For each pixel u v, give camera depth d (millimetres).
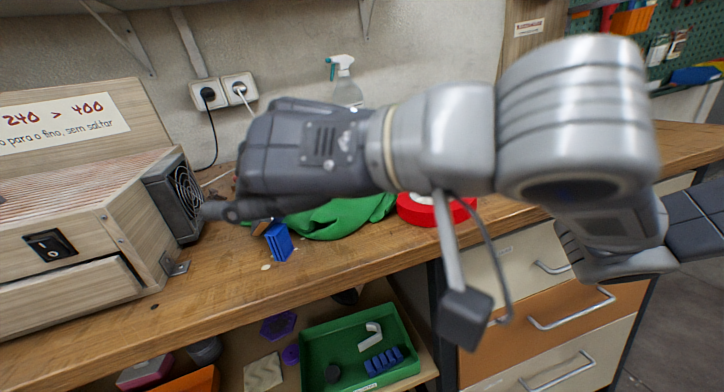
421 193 174
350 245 396
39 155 518
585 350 720
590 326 676
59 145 519
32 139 506
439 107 156
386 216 449
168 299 356
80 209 316
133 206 365
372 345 656
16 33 674
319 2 814
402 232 404
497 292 513
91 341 317
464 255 447
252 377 629
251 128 201
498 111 153
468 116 152
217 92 787
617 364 813
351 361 629
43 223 305
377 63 929
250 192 213
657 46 1194
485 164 144
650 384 967
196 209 538
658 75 1295
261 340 720
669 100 1413
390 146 166
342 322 702
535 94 132
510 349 609
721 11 1251
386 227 421
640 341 1086
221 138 879
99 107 513
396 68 954
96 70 733
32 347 326
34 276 414
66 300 329
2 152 503
